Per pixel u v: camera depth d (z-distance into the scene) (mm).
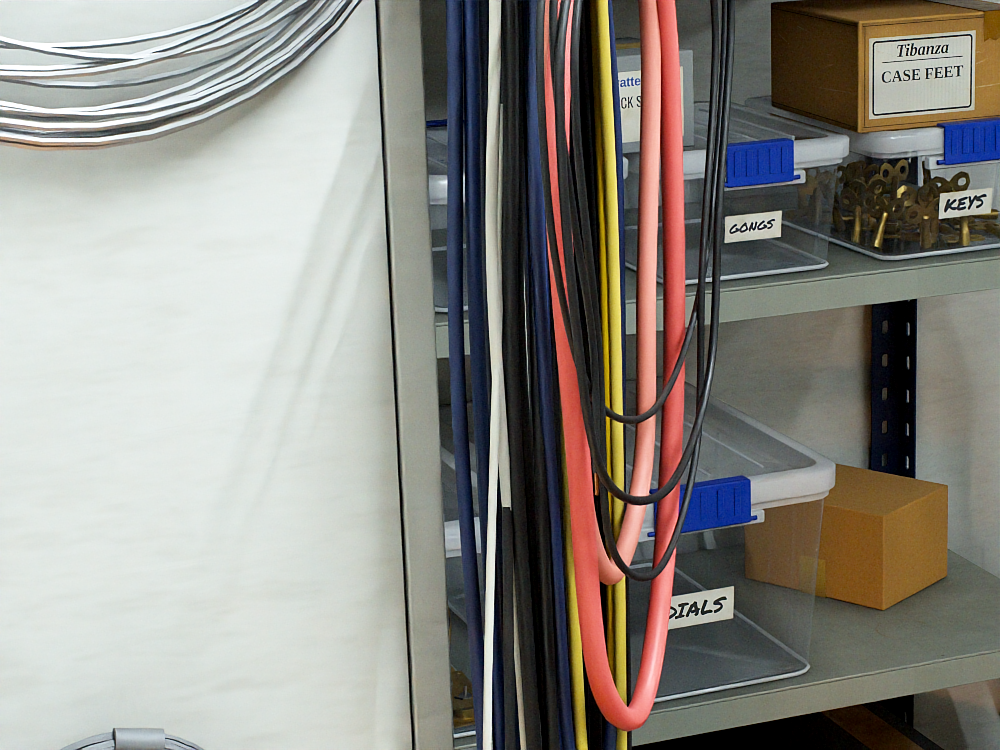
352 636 897
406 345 877
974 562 2707
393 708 910
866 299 2120
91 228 827
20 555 845
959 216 2157
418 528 895
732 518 2113
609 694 860
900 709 2693
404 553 899
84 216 825
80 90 815
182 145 831
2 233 817
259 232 848
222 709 886
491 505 824
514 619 855
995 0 2549
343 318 867
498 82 805
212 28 809
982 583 2433
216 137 835
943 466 2663
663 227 917
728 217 2074
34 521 844
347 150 853
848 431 2610
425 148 862
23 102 809
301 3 811
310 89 843
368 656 902
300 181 849
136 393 846
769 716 2186
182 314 846
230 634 880
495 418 822
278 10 832
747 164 2050
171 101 804
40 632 855
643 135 897
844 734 2493
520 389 840
